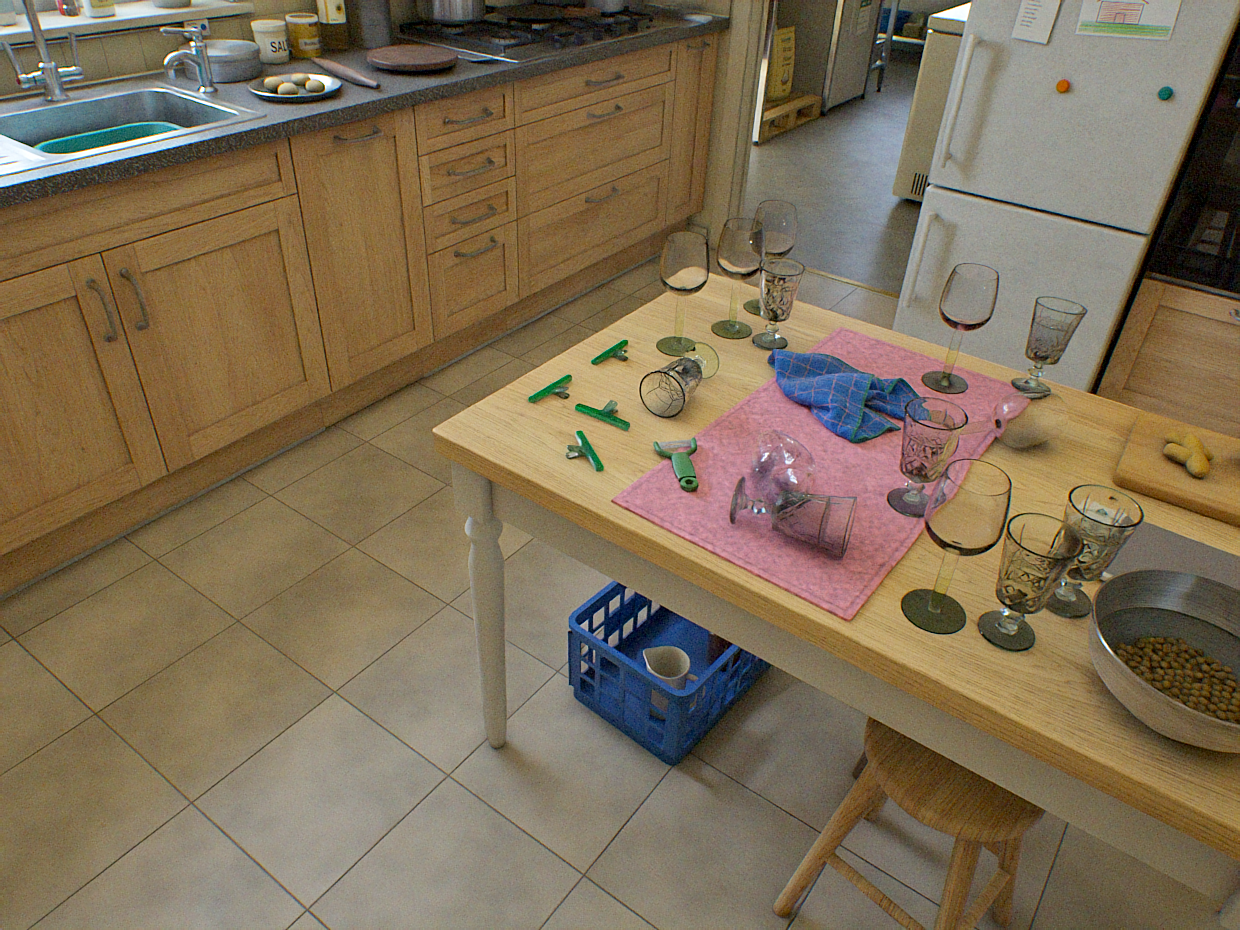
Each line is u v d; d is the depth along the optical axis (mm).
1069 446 1381
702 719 1856
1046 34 2255
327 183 2287
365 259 2480
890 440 1368
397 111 2371
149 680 1886
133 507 2246
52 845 1582
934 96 4160
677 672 1863
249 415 2349
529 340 3176
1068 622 1070
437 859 1589
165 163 1887
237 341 2245
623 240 3475
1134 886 1600
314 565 2192
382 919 1500
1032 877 1606
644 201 3507
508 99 2687
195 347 2156
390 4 2903
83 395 1977
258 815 1645
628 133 3255
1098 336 2514
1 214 1708
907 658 1013
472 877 1565
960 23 3960
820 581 1105
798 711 1888
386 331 2646
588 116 3015
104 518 2193
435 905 1522
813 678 1160
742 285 1818
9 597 2065
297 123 2103
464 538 2296
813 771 1769
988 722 972
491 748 1783
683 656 1828
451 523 2342
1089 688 987
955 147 2511
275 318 2312
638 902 1541
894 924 1527
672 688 1643
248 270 2195
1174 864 961
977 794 1223
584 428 1369
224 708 1836
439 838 1622
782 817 1684
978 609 1082
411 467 2535
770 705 1898
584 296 3487
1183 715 856
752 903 1547
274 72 2446
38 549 2085
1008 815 1196
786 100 5616
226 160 2035
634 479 1268
